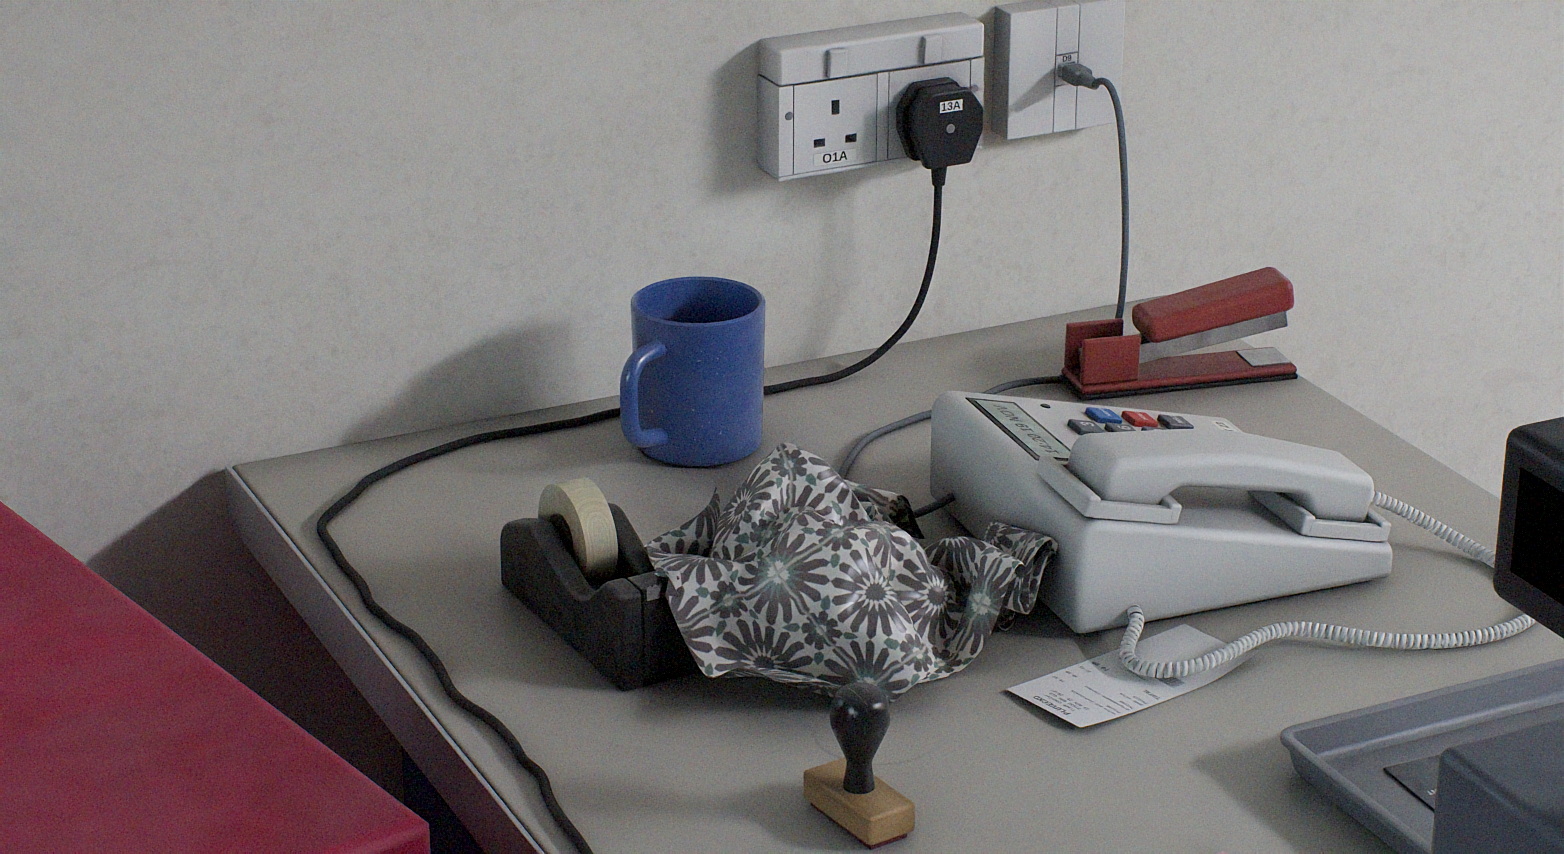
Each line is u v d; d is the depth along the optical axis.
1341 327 2.393
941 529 1.954
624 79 2.067
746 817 1.647
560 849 1.618
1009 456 1.881
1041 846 1.623
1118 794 1.670
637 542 1.836
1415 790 1.664
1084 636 1.829
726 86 2.101
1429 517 1.920
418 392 2.080
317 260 2.018
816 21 2.113
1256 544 1.842
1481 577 1.898
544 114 2.051
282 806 1.418
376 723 2.152
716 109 2.103
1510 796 1.304
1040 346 2.215
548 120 2.054
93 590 1.607
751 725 1.734
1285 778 1.686
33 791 1.429
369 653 1.819
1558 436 1.290
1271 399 2.135
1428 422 2.462
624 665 1.759
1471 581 1.894
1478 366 2.465
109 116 1.927
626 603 1.745
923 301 2.164
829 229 2.172
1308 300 2.371
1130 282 2.295
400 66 1.997
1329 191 2.345
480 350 2.089
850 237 2.181
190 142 1.955
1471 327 2.448
